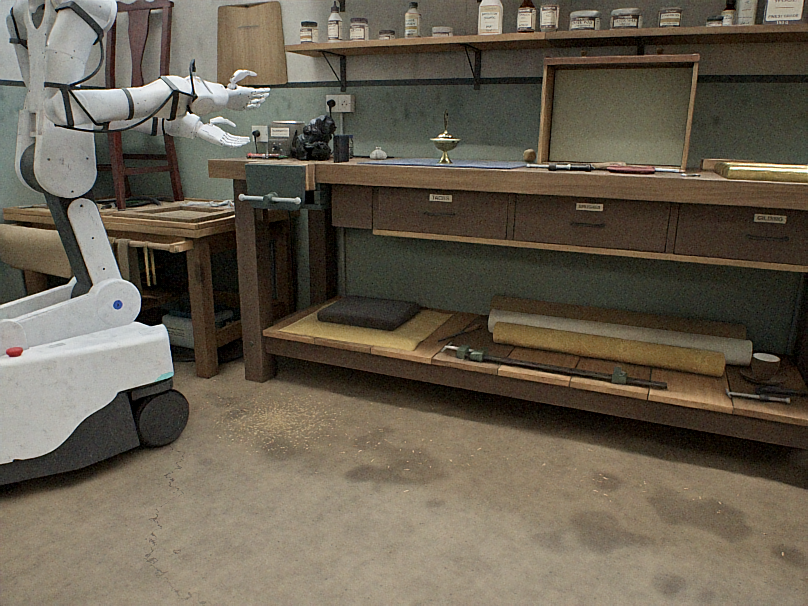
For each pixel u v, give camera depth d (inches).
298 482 67.76
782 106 78.61
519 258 97.98
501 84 92.31
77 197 68.52
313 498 64.83
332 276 110.08
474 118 95.24
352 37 92.76
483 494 66.01
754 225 62.81
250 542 57.61
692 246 65.72
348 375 97.92
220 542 57.51
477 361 80.37
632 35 76.06
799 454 74.81
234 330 101.25
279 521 60.85
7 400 61.60
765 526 60.72
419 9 94.41
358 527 60.15
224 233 95.95
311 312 101.22
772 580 53.14
